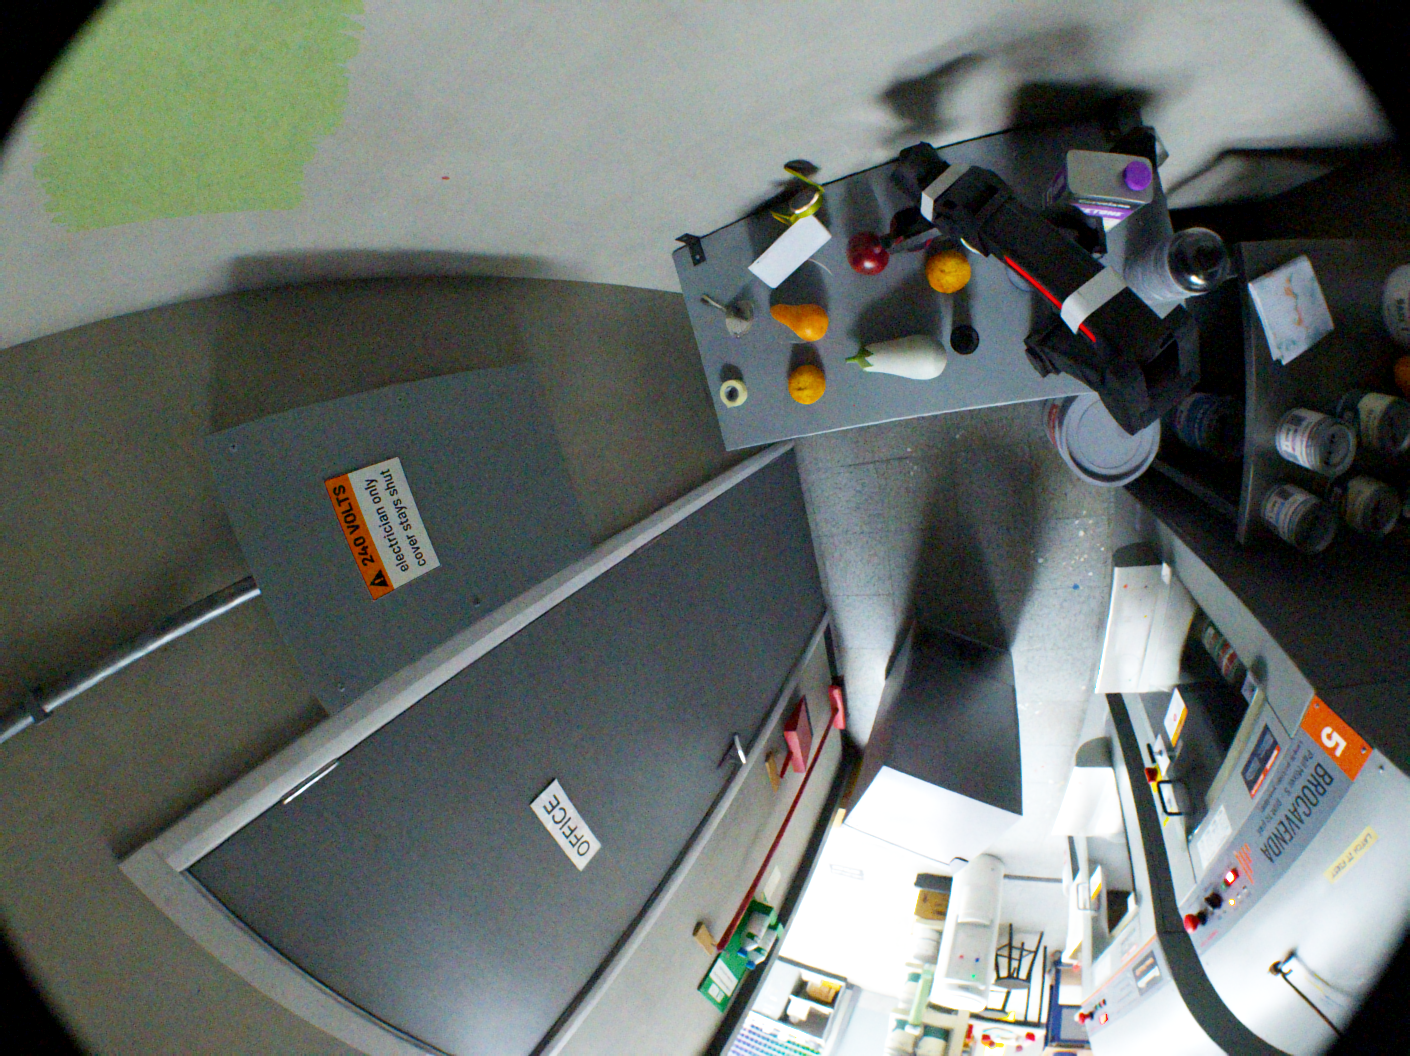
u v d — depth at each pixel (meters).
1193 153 0.366
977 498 1.469
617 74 0.277
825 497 1.802
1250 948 0.231
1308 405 0.347
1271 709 0.345
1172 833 0.572
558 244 0.621
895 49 0.275
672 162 0.467
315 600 0.359
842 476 1.726
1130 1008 0.464
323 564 0.370
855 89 0.349
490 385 0.560
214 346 0.305
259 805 0.310
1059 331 0.423
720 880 1.121
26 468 0.131
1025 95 0.331
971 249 0.531
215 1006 0.171
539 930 0.608
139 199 0.125
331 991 0.299
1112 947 0.661
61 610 0.164
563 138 0.354
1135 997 0.465
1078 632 1.409
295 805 0.353
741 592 1.326
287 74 0.130
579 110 0.316
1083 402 0.903
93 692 0.183
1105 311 0.239
